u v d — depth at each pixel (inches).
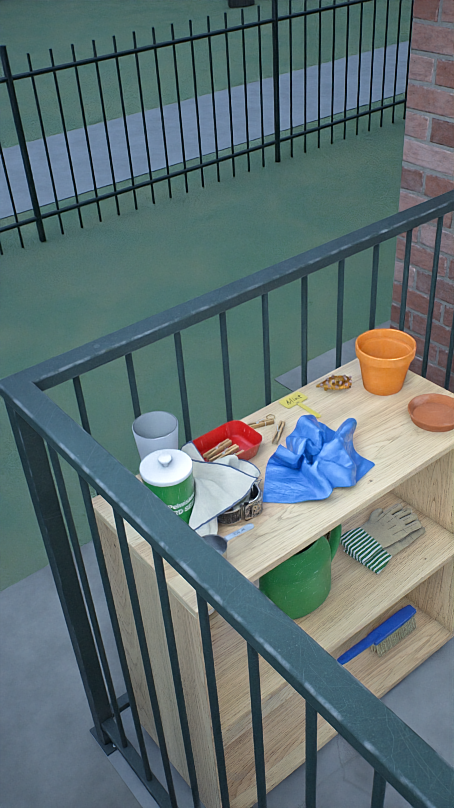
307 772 38.27
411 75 82.15
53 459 52.15
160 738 59.99
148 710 71.72
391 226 69.58
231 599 36.47
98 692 72.52
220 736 48.18
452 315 91.07
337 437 59.43
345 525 76.94
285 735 73.73
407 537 74.45
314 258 65.21
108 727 74.53
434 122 82.22
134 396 59.95
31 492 58.26
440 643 81.00
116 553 59.57
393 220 70.56
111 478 43.97
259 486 60.17
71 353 55.18
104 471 44.50
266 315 65.26
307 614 68.44
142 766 71.17
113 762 75.77
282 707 76.11
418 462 61.35
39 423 48.69
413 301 95.23
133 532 56.94
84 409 57.36
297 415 67.24
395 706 78.79
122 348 56.15
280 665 33.74
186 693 59.85
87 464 45.10
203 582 37.44
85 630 67.49
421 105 82.63
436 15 76.91
